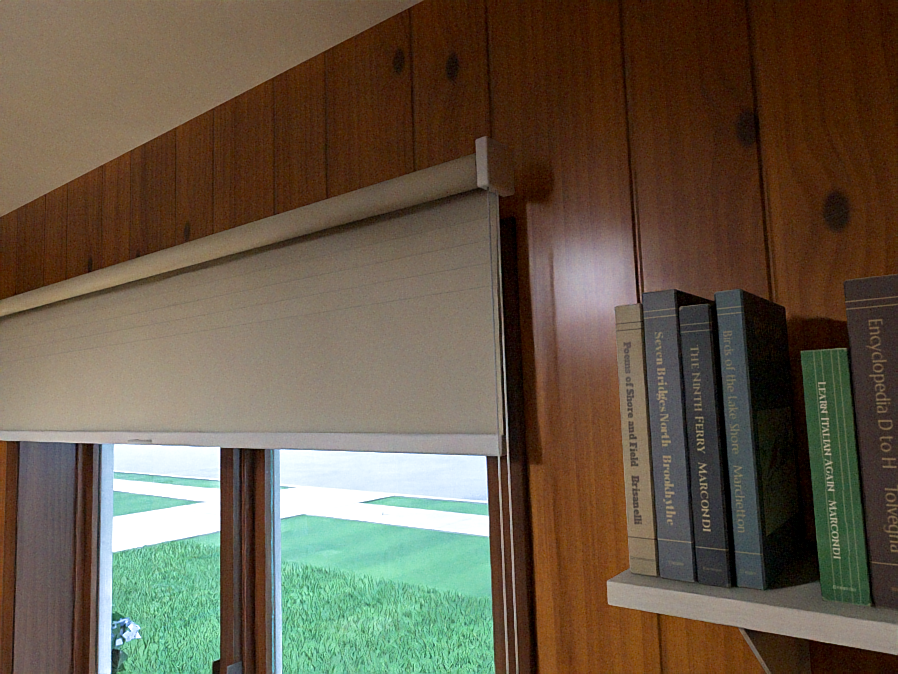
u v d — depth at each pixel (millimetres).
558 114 836
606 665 757
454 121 939
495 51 902
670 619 716
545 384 826
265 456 1437
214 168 1308
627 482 552
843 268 634
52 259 1757
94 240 1612
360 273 975
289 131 1169
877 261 618
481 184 793
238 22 1030
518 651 811
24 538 1809
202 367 1210
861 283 458
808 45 664
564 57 835
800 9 670
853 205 632
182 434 1223
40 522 1843
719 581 501
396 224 939
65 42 1069
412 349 901
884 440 445
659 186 750
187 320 1252
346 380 976
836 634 431
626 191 774
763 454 518
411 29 1001
